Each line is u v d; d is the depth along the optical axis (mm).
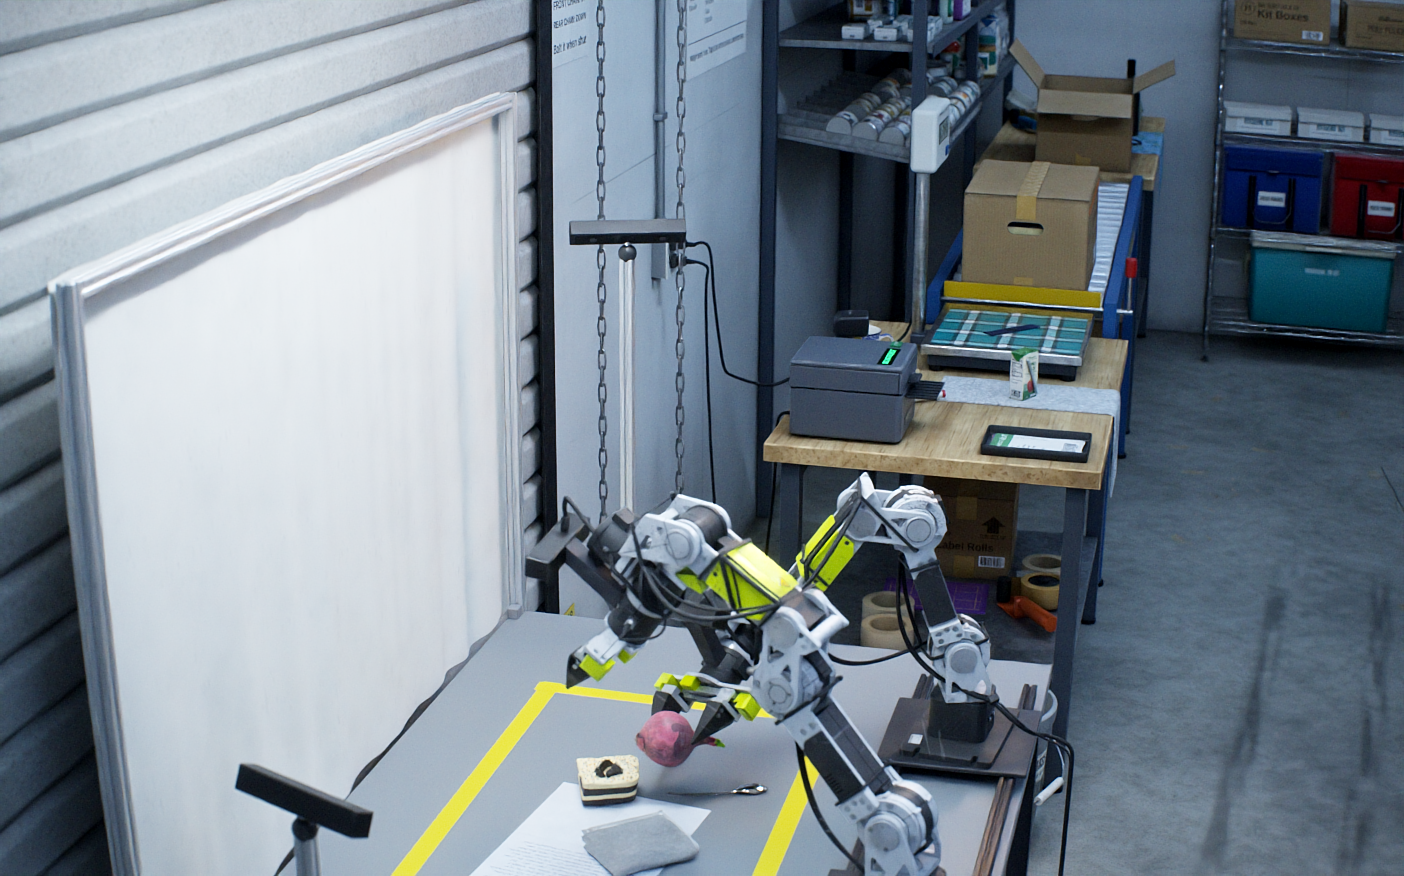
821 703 2273
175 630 2141
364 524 2632
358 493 2607
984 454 4022
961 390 4440
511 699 2915
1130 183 6296
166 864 2142
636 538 2265
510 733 2808
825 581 2638
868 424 4070
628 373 3017
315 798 1949
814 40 5392
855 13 5845
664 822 2534
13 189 1933
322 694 2538
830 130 5471
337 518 2551
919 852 2236
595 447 4204
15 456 1982
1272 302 7338
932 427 4195
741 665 2641
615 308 4262
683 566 2297
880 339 4599
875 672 3017
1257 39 7104
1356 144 7475
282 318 2342
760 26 5364
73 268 2064
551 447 3672
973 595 4604
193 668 2191
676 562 2250
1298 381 7204
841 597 4598
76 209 2069
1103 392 4437
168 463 2101
